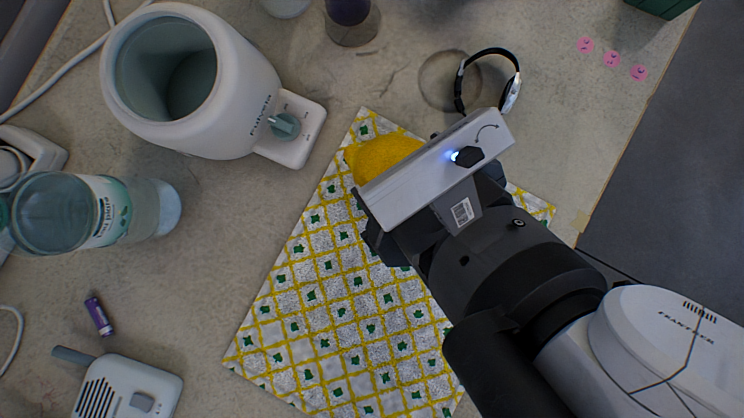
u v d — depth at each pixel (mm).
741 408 157
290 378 456
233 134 392
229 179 470
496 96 473
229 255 466
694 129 1215
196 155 437
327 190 464
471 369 209
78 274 466
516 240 256
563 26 476
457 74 453
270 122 419
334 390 455
